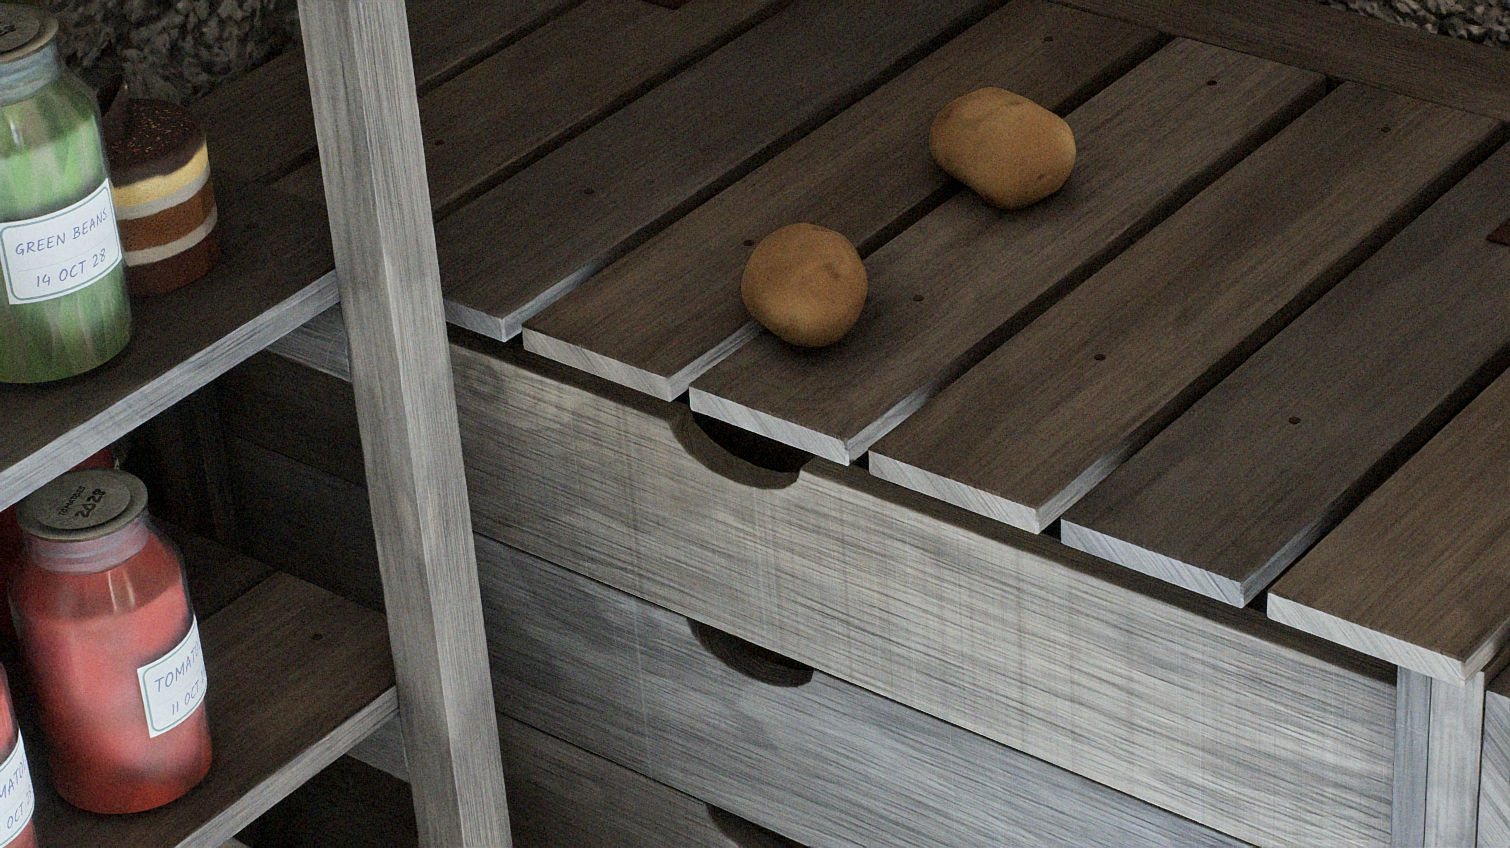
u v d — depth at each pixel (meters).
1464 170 2.029
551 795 2.183
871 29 2.208
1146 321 1.888
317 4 1.778
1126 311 1.898
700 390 1.860
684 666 2.042
